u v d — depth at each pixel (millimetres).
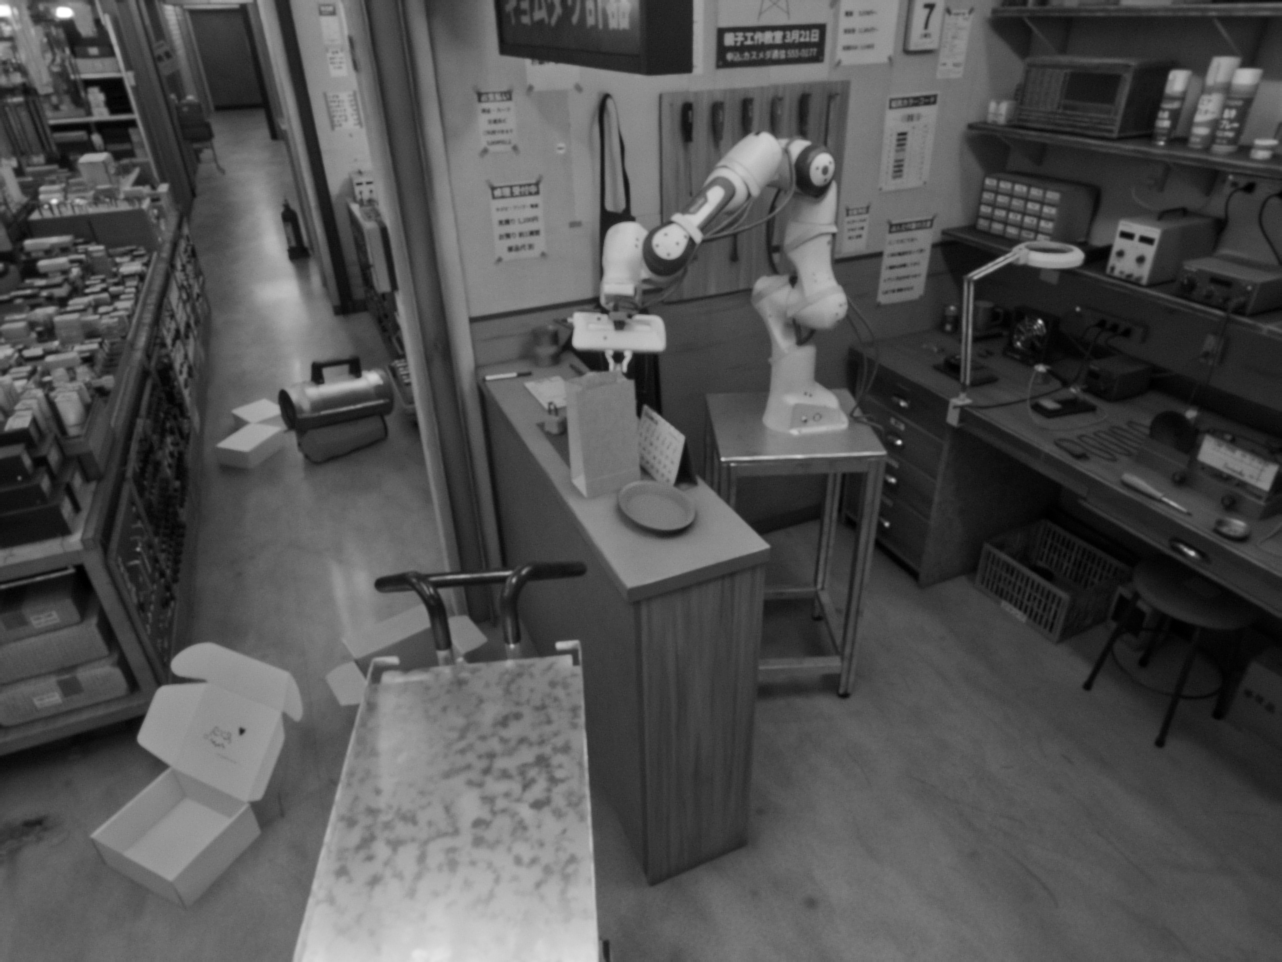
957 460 2652
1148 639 2576
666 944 1824
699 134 2344
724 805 1913
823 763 2245
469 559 2663
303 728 2403
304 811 2153
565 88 2149
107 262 3706
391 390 3919
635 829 1883
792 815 2105
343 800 1101
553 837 1044
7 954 1842
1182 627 2648
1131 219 2224
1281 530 1846
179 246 4790
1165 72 2240
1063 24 2521
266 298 6065
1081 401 2406
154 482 2680
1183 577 2200
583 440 1678
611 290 1688
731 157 1756
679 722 1707
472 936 935
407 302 2206
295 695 2052
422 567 3083
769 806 2130
